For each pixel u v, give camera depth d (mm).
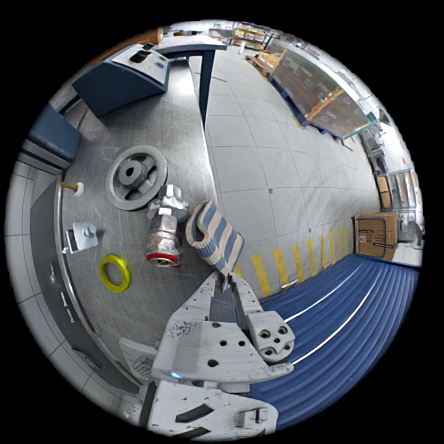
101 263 134
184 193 156
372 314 239
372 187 1392
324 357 255
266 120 992
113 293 145
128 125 141
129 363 127
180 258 136
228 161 951
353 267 854
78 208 134
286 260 1024
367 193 1308
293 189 1024
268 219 995
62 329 108
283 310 780
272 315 59
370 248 859
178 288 157
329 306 597
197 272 159
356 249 1099
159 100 145
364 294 445
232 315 166
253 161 975
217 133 936
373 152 1094
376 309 236
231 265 138
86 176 135
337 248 1127
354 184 1206
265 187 989
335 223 1113
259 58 840
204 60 169
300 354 357
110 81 56
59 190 124
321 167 1081
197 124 155
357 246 1103
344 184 1152
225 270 109
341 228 1134
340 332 337
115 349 141
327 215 1089
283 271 1023
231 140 951
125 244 148
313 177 1060
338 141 1173
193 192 157
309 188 1051
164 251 85
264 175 988
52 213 119
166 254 86
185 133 154
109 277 144
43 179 104
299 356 348
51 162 76
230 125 948
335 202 1112
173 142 152
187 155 155
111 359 137
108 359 135
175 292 156
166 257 87
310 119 878
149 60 70
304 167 1044
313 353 323
